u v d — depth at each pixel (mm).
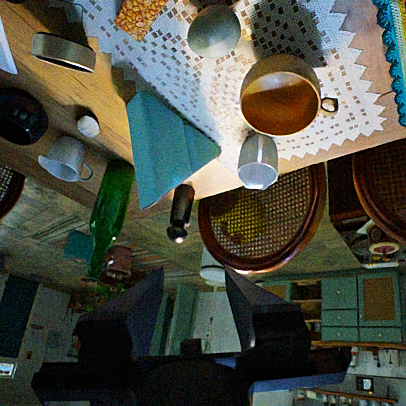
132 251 4066
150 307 184
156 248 3825
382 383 3312
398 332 2995
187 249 3705
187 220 760
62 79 495
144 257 4255
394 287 3173
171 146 521
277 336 142
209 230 932
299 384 148
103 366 147
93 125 572
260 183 609
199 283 5334
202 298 5619
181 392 113
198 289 5751
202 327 5369
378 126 506
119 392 139
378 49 382
